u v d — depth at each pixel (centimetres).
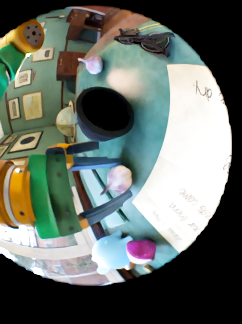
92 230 29.7
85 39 80.7
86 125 8.5
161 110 6.5
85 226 5.2
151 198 8.4
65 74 95.8
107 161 12.3
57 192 5.5
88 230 28.1
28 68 85.6
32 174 5.1
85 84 26.7
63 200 5.4
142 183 10.6
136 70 7.2
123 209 15.4
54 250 15.4
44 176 5.7
